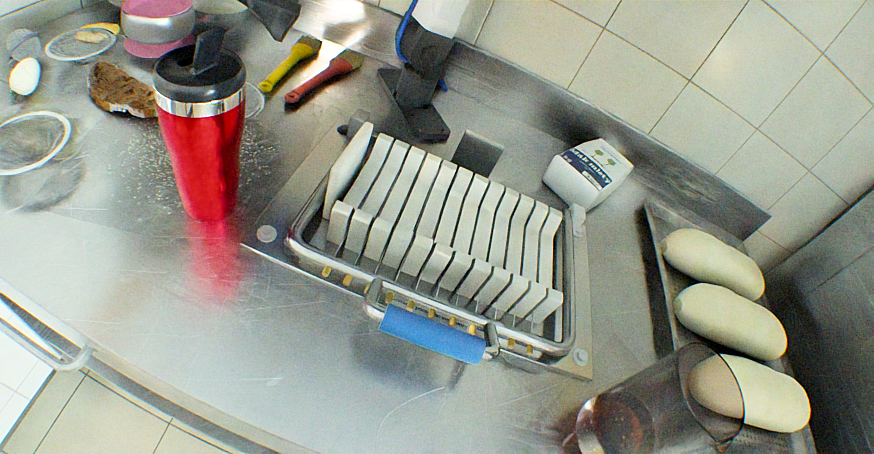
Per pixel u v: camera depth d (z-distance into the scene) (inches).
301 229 14.84
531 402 14.73
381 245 15.71
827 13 18.84
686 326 20.50
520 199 19.49
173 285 12.58
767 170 28.25
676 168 29.43
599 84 27.61
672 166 29.41
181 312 12.10
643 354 18.48
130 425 31.87
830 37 19.76
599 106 28.82
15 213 11.18
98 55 18.21
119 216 13.27
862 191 26.36
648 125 28.79
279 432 10.91
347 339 13.95
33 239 11.00
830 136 24.39
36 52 15.93
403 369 13.94
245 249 14.74
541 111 29.09
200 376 11.03
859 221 24.67
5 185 11.59
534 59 27.53
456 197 19.24
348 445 11.44
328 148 19.99
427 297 14.77
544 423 14.26
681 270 23.91
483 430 13.32
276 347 12.73
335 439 11.42
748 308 19.92
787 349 27.91
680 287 23.27
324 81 23.97
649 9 22.93
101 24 20.49
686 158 28.96
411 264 16.13
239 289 13.57
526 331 15.39
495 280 15.71
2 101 13.84
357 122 20.30
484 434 13.23
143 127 16.60
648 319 20.37
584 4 23.91
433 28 20.58
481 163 21.72
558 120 29.27
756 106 25.05
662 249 24.65
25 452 25.00
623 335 18.89
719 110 26.23
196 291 12.82
